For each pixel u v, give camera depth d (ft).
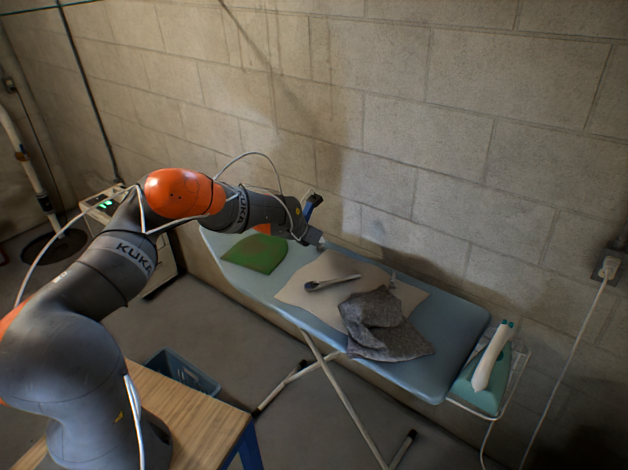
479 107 3.671
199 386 6.998
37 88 9.726
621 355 3.954
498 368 3.465
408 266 5.112
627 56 2.884
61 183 11.306
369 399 6.666
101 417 2.440
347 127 4.675
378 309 4.100
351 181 5.025
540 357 4.542
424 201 4.508
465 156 3.970
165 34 5.878
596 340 4.039
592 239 3.611
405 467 5.814
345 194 5.191
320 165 5.220
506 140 3.662
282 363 7.291
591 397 4.383
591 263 3.715
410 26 3.706
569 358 3.806
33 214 11.010
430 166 4.257
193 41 5.583
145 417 3.031
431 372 3.679
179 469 3.095
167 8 5.590
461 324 4.096
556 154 3.465
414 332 4.026
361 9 3.913
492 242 4.232
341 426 6.330
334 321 4.198
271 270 4.839
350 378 6.989
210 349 7.606
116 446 2.702
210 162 6.718
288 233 4.429
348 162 4.911
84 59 7.672
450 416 6.009
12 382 2.198
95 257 2.702
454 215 4.358
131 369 3.827
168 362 6.684
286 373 7.124
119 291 2.725
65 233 10.970
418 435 6.166
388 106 4.226
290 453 6.041
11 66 9.598
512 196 3.871
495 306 4.589
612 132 3.149
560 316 4.155
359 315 4.007
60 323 2.354
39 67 9.088
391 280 4.568
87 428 2.431
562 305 4.085
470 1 3.319
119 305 2.842
